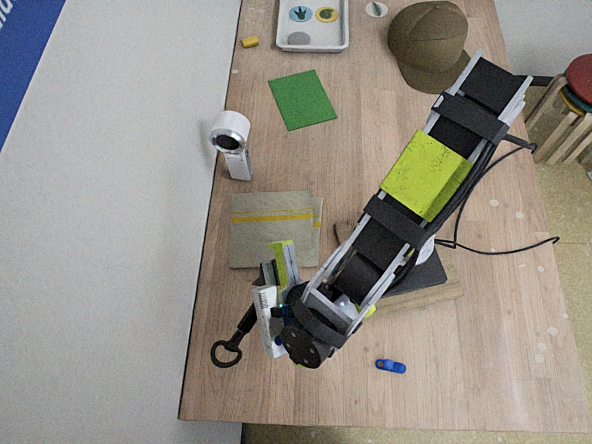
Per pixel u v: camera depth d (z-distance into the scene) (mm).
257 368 750
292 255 621
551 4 1796
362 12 1150
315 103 1006
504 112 415
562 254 1808
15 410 313
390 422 711
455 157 436
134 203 519
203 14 798
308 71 1051
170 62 629
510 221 875
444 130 442
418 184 454
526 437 1502
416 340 771
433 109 439
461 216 880
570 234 1849
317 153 948
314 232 860
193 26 737
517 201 895
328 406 723
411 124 983
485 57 1077
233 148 782
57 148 358
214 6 880
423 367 750
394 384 738
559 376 742
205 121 844
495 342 769
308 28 1118
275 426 1521
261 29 1121
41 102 334
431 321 786
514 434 1506
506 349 763
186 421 775
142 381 561
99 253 436
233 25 1085
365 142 961
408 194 459
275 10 1153
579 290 1738
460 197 431
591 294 1731
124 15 472
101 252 441
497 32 1118
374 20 1136
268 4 1164
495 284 816
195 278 809
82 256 404
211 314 792
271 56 1078
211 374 745
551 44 1982
